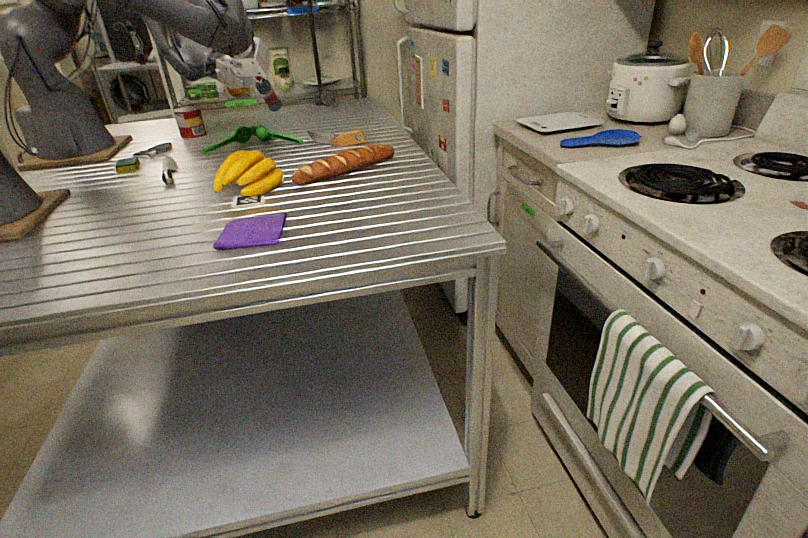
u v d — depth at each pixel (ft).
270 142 5.254
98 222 3.556
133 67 16.681
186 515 3.713
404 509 4.434
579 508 4.337
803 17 3.769
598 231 3.423
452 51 4.966
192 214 3.574
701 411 2.536
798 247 2.394
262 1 6.912
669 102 4.449
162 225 3.429
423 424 4.340
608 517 3.898
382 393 4.708
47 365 6.600
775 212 2.832
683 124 4.198
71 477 4.086
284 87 7.289
